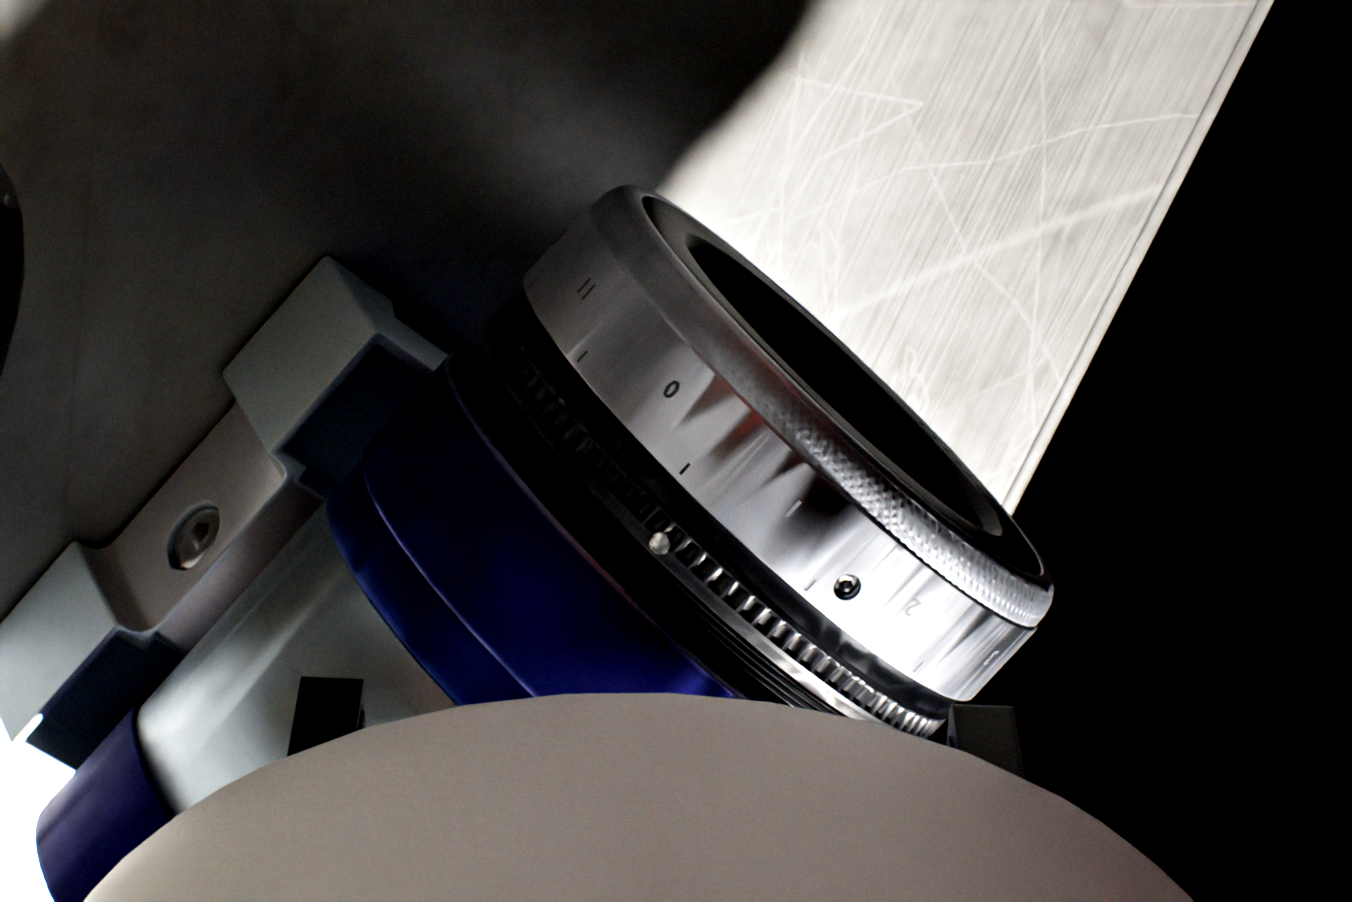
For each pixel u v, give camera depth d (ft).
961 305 1.107
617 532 0.897
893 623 0.901
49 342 0.992
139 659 1.029
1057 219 1.105
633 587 0.898
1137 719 5.602
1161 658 5.556
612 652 0.893
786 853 0.674
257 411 0.998
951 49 1.058
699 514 0.891
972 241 1.096
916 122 1.067
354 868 0.677
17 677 1.013
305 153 0.994
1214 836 5.801
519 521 0.900
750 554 0.891
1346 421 5.458
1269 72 5.068
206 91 0.973
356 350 0.982
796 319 1.003
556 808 0.684
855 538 0.889
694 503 0.891
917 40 1.052
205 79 0.971
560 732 0.712
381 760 0.713
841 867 0.673
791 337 1.003
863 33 1.044
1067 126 1.088
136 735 0.955
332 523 0.941
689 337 0.893
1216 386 5.322
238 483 1.006
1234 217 5.175
